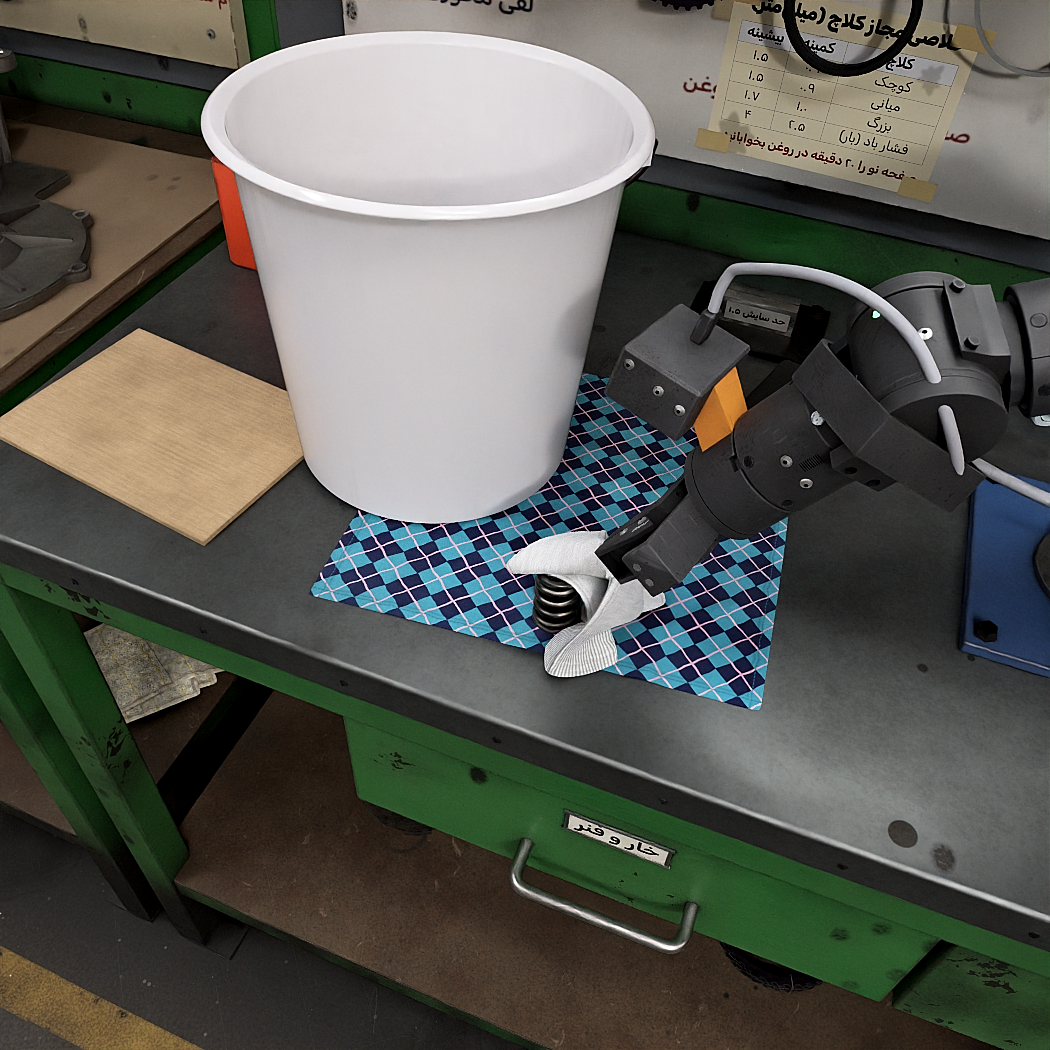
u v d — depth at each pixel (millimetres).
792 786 560
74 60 1158
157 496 701
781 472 451
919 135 828
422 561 672
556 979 1104
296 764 1287
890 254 929
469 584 659
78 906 1352
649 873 675
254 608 637
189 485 710
